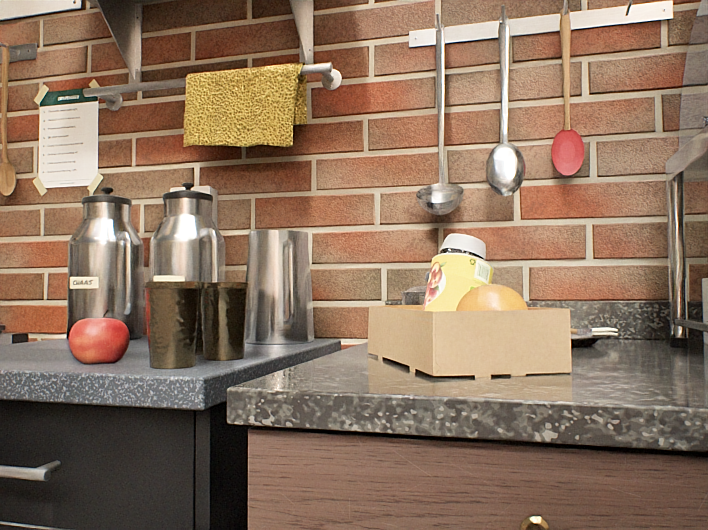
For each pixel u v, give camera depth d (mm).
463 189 1048
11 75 1370
